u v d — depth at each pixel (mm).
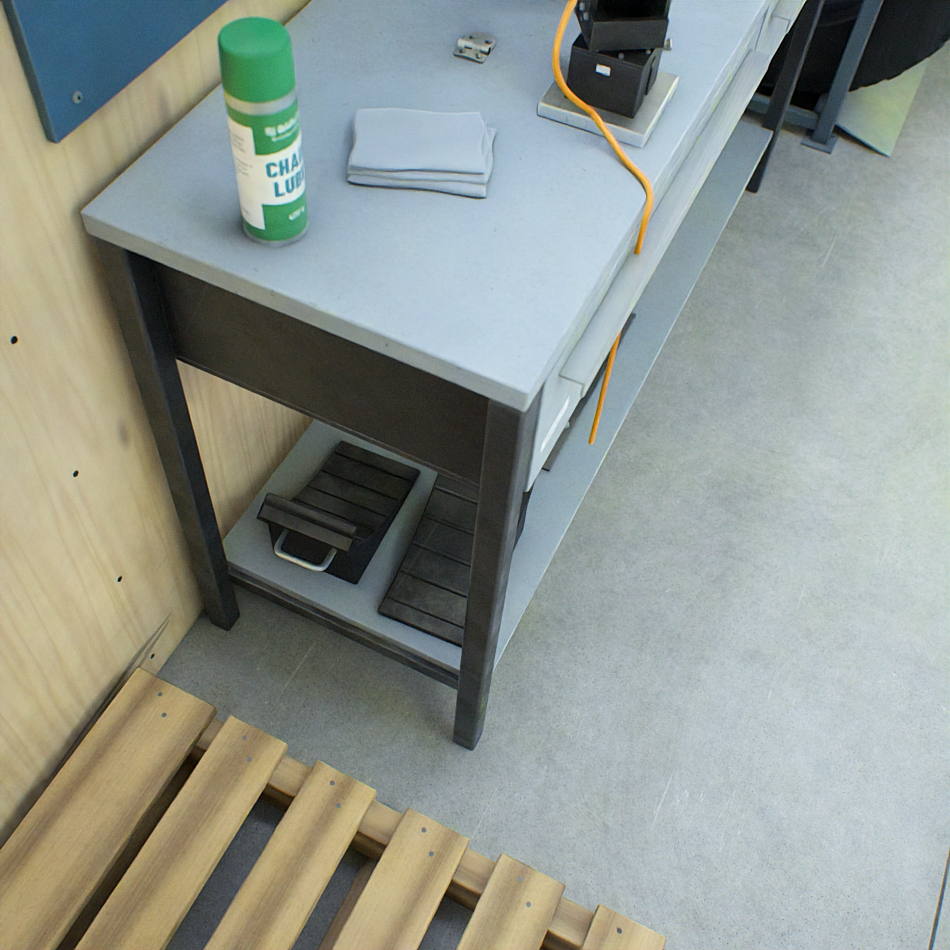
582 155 1183
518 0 1361
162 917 1395
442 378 1086
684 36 1333
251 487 1803
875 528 2003
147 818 1594
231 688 1746
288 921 1401
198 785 1499
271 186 1009
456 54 1278
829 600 1906
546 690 1774
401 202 1121
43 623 1366
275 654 1786
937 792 1707
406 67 1262
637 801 1672
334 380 1176
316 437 1833
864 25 2417
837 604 1902
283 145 979
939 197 2589
